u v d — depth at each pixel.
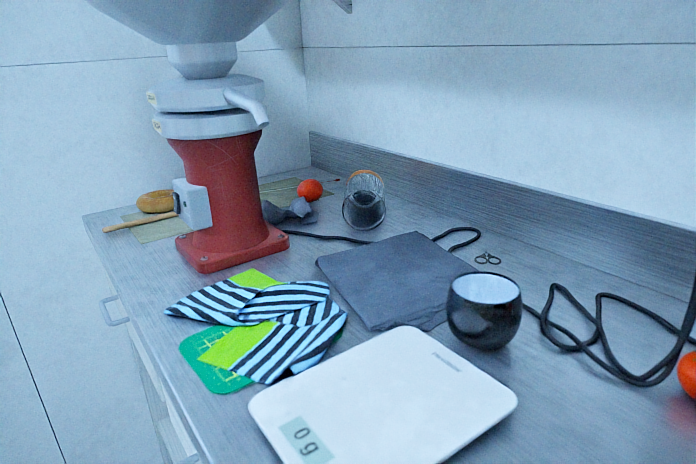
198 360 0.553
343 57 1.129
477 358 0.537
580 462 0.404
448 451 0.399
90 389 1.209
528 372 0.512
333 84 1.193
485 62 0.803
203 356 0.556
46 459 1.197
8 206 0.990
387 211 0.991
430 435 0.416
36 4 0.918
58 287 1.093
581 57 0.669
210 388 0.508
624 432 0.431
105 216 1.041
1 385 1.085
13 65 0.925
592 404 0.465
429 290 0.655
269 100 1.254
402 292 0.654
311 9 1.186
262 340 0.580
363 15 1.030
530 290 0.670
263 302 0.658
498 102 0.802
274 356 0.550
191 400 0.495
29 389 1.123
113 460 1.306
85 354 1.175
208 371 0.534
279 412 0.449
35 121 0.973
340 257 0.757
